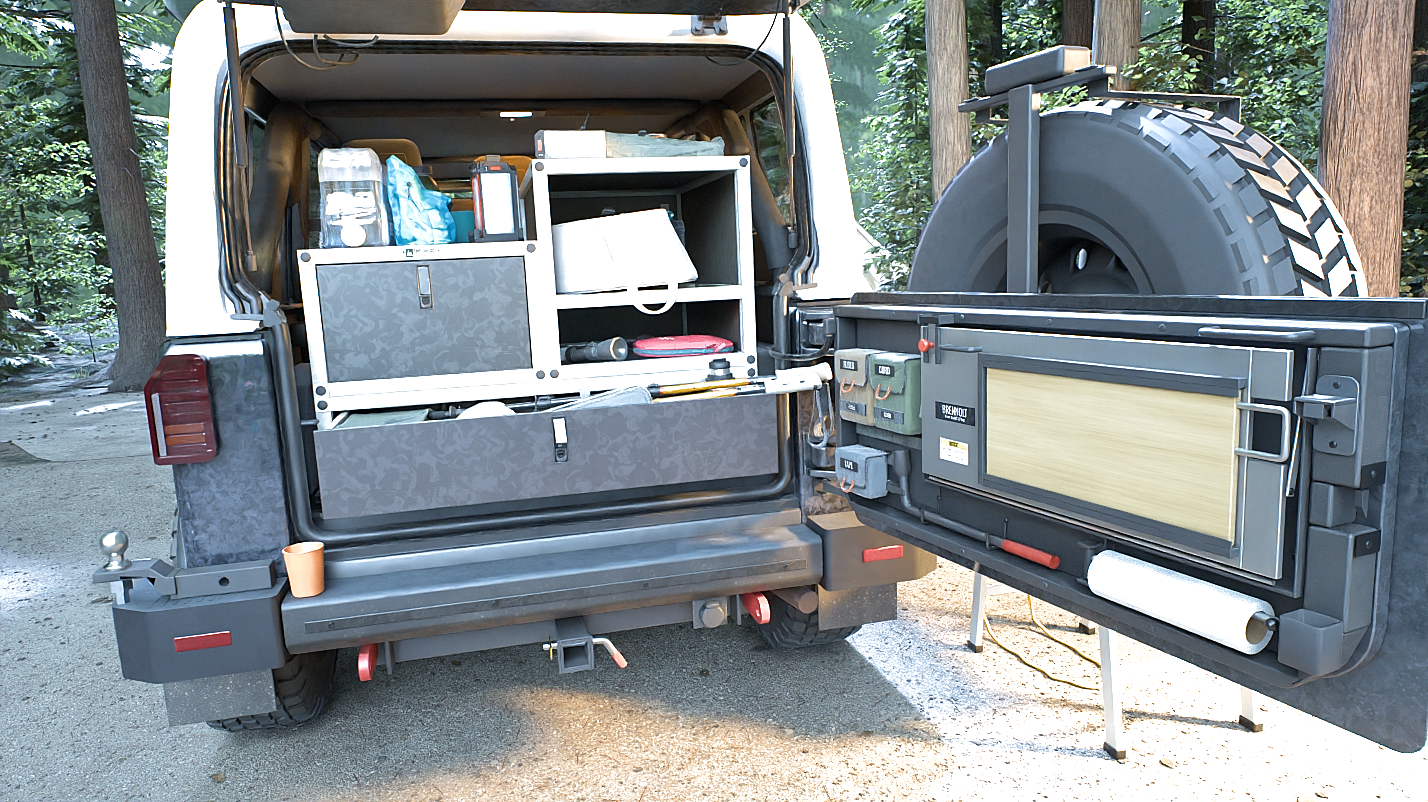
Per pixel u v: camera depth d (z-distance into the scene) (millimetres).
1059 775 2129
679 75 2391
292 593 1802
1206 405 1054
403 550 1936
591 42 1951
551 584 1885
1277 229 1183
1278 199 1218
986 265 1636
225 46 1784
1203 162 1227
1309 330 968
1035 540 1441
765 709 2510
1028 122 1419
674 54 2014
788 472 2120
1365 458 939
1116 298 1276
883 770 2185
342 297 1947
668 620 2125
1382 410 940
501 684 2740
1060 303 1371
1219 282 1198
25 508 5323
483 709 2587
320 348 1949
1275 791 2028
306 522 1878
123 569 1722
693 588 1962
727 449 1948
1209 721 2338
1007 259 1617
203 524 1822
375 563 1914
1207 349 1058
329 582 1875
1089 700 2475
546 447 1853
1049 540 1413
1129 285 1489
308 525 1881
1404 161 5827
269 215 2123
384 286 1964
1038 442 1308
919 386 1616
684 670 2767
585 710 2553
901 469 1696
